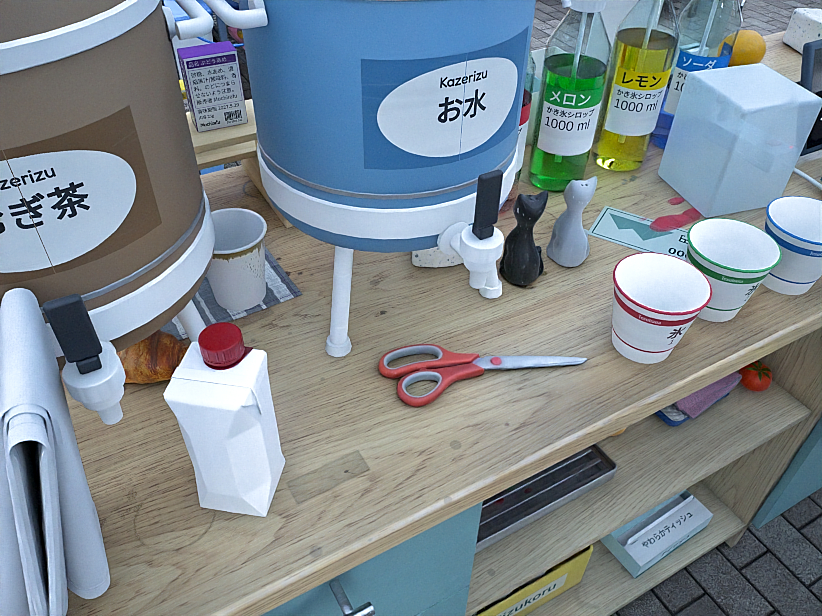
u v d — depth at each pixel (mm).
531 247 773
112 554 541
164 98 466
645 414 688
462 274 812
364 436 633
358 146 540
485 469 609
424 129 532
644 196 948
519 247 772
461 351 717
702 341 737
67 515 425
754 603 1444
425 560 692
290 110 544
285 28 499
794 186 977
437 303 772
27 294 430
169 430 632
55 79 383
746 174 873
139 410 649
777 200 791
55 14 374
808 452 1278
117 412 479
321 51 495
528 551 1013
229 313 750
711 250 779
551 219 902
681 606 1436
